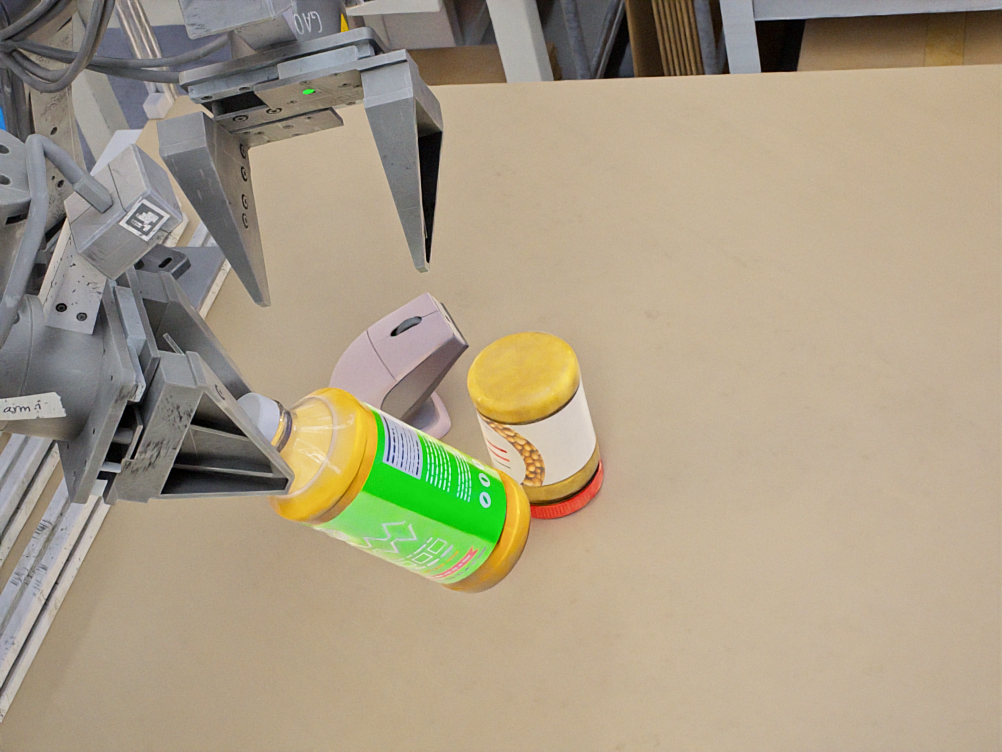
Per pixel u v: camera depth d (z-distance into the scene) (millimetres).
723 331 1286
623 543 1161
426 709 1099
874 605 1082
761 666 1067
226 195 861
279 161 1569
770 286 1310
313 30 856
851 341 1250
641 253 1370
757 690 1056
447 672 1116
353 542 860
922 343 1233
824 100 1459
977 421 1171
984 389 1190
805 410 1212
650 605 1119
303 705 1123
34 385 736
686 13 2318
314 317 1401
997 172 1347
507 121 1537
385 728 1095
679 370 1267
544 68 2341
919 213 1332
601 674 1089
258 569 1217
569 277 1368
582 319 1329
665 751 1039
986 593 1070
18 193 682
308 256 1460
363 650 1144
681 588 1124
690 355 1276
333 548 1215
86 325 748
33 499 1310
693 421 1228
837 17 2367
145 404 756
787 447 1191
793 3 2182
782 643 1076
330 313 1400
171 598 1215
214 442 795
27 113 1121
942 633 1056
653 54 2474
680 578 1130
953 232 1309
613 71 3130
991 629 1050
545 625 1126
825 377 1230
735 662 1074
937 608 1070
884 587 1090
